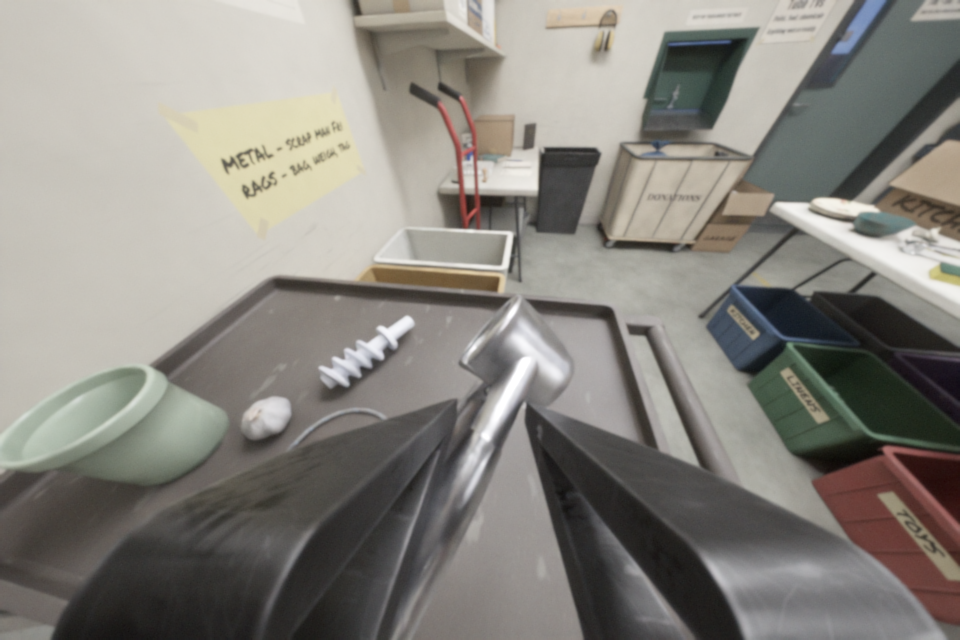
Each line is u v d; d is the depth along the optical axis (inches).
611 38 65.32
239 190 18.41
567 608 7.95
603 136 83.33
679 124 75.44
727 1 60.75
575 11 65.00
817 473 38.94
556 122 82.58
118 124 12.80
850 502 33.35
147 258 14.22
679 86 76.96
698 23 63.75
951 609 25.33
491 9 51.35
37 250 10.97
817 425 37.27
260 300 19.37
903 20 62.18
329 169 26.51
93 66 11.93
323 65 24.64
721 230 81.60
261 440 11.92
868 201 84.90
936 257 30.77
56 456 7.68
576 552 2.12
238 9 17.37
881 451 34.50
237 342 16.52
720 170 67.22
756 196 73.35
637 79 72.59
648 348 57.39
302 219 23.90
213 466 11.15
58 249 11.46
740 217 78.35
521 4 65.97
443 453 3.20
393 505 2.42
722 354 55.71
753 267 52.26
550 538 9.17
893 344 47.72
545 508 9.81
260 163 19.67
